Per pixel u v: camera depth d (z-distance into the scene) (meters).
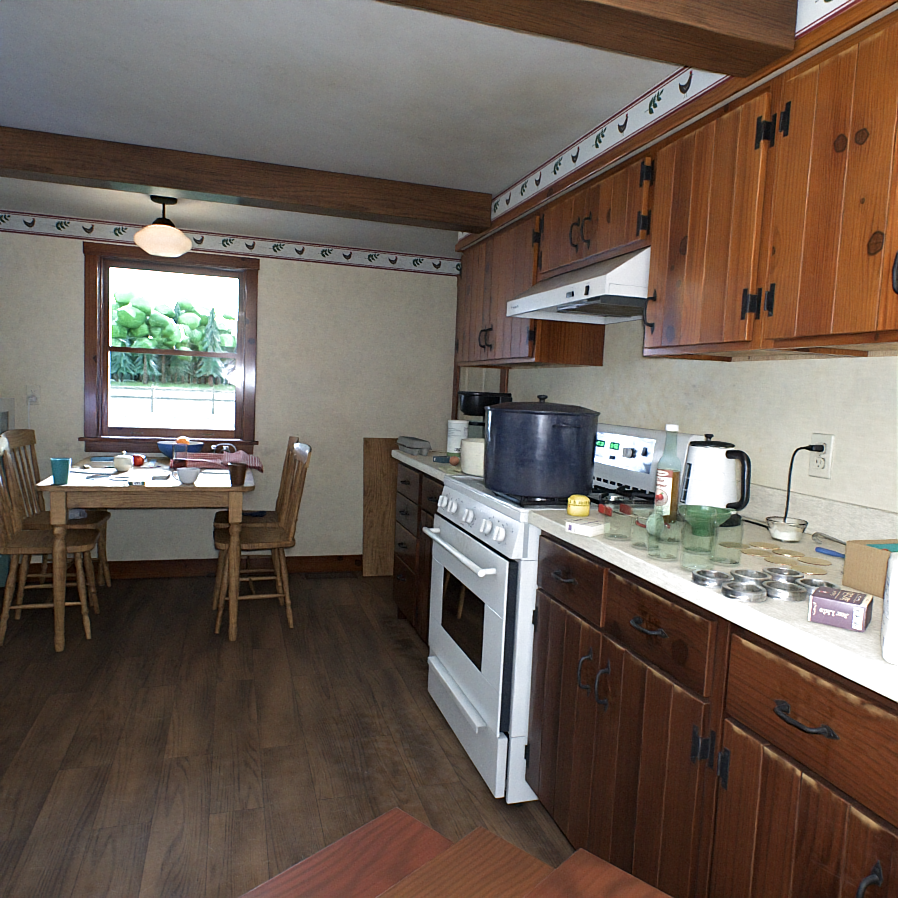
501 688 2.028
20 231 3.930
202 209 3.687
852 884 0.971
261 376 4.396
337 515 4.625
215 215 3.809
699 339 1.775
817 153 1.425
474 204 3.113
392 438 4.663
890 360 1.620
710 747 1.287
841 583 1.323
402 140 2.513
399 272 4.593
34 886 1.688
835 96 1.385
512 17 1.373
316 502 4.575
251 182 2.827
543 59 1.853
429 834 1.225
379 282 4.560
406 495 3.461
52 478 3.180
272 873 1.771
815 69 1.435
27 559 3.427
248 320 4.323
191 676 2.914
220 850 1.848
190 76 2.062
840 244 1.368
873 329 1.293
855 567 1.284
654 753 1.424
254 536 3.562
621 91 2.025
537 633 1.971
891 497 1.611
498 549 2.086
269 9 1.669
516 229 2.942
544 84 2.003
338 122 2.369
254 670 3.004
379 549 4.588
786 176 1.504
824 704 1.022
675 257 1.877
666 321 1.911
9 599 3.143
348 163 2.803
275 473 4.479
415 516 3.286
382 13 1.663
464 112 2.232
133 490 3.070
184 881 1.729
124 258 4.101
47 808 1.991
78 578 3.246
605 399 2.852
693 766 1.304
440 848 1.190
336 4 1.633
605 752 1.607
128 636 3.325
